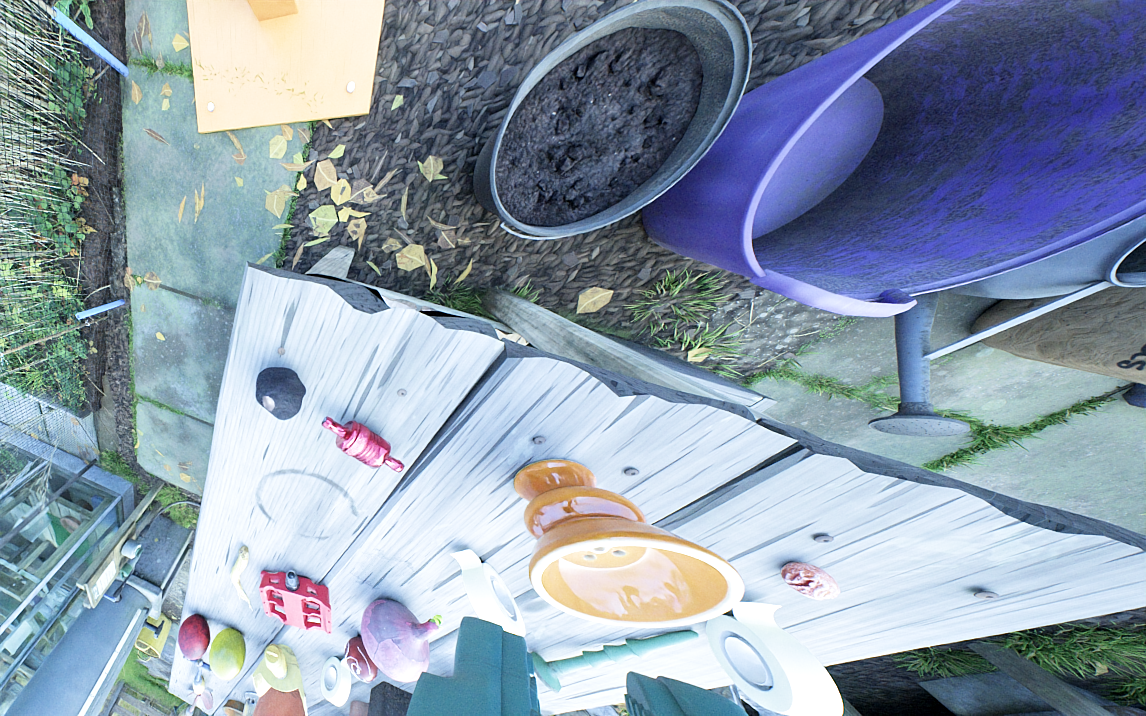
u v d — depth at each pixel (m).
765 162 0.429
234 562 0.439
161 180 0.958
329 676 0.484
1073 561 0.155
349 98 0.714
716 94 0.438
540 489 0.207
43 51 0.795
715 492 0.194
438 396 0.216
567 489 0.184
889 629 0.198
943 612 0.183
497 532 0.260
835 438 0.754
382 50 0.669
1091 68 0.380
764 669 0.203
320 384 0.241
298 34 0.687
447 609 0.336
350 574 0.361
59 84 0.838
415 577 0.326
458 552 0.276
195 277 1.091
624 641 0.277
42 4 0.609
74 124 0.907
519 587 0.284
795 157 0.568
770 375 0.728
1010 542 0.158
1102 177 0.375
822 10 0.493
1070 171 0.393
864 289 0.459
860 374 0.685
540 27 0.588
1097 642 0.787
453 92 0.667
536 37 0.595
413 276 0.871
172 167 0.928
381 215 0.822
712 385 0.575
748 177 0.448
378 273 0.895
